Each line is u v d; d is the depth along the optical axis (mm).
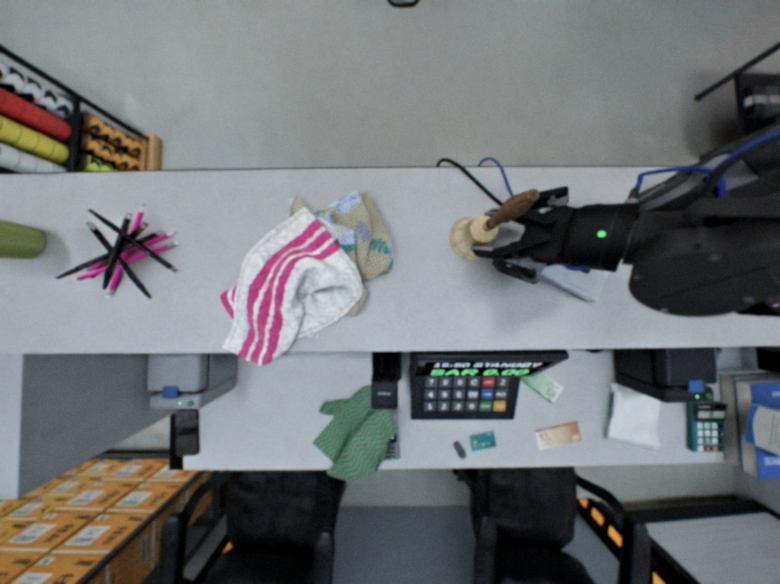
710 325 356
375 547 1145
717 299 137
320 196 362
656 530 1170
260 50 1490
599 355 660
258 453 646
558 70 1489
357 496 1374
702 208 148
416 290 357
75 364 414
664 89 1486
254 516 864
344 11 1503
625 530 752
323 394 654
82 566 752
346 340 353
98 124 1164
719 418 634
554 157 1465
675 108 1481
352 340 353
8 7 1500
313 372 656
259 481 871
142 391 527
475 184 364
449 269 358
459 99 1479
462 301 356
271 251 313
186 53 1488
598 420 652
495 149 1466
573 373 658
